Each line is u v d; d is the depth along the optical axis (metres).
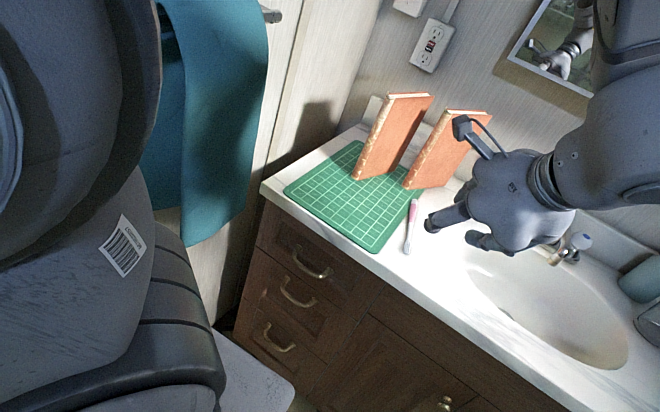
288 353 1.061
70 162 0.059
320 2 0.697
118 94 0.059
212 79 0.401
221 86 0.417
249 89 0.464
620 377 0.640
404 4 0.874
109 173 0.074
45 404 0.118
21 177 0.055
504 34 0.828
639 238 0.871
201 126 0.428
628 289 0.831
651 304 0.839
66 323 0.106
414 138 1.028
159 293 0.168
